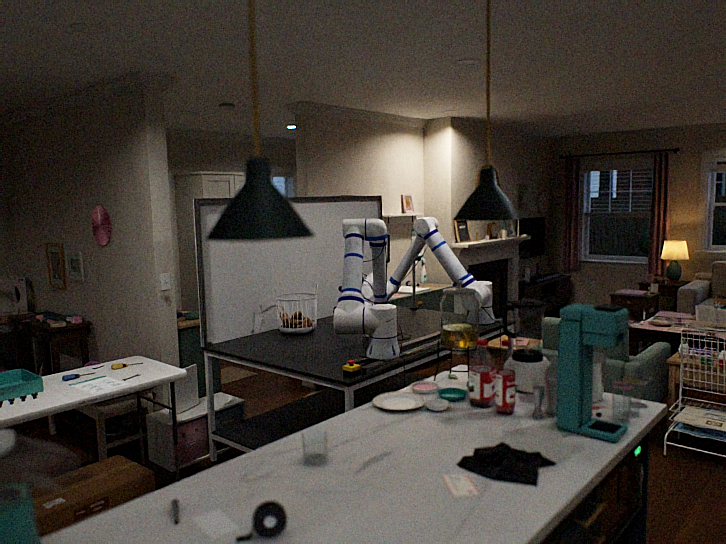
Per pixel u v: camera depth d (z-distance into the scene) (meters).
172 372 3.553
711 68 4.145
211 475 1.822
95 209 4.553
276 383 5.709
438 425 2.181
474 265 6.858
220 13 2.700
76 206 4.816
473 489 1.698
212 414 3.946
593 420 2.134
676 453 3.991
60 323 4.670
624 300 6.931
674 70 4.186
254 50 1.313
